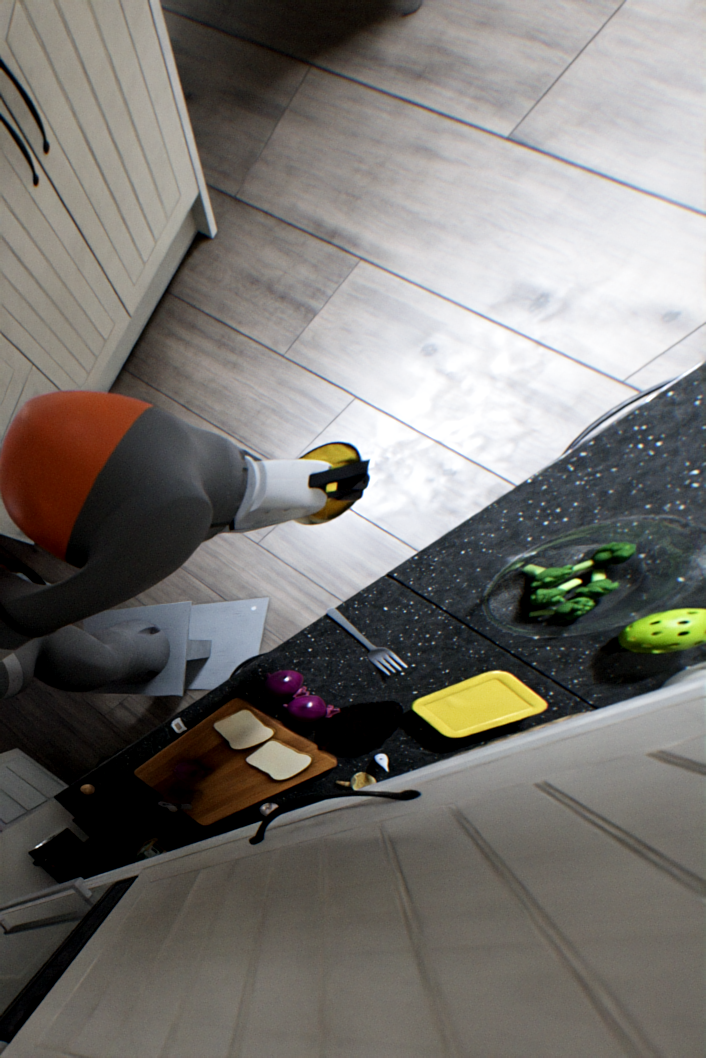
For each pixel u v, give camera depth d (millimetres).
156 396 1362
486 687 587
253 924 277
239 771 887
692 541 458
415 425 1060
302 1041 172
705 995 112
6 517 1644
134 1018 257
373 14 842
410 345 1006
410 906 210
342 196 966
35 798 2020
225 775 912
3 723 2665
